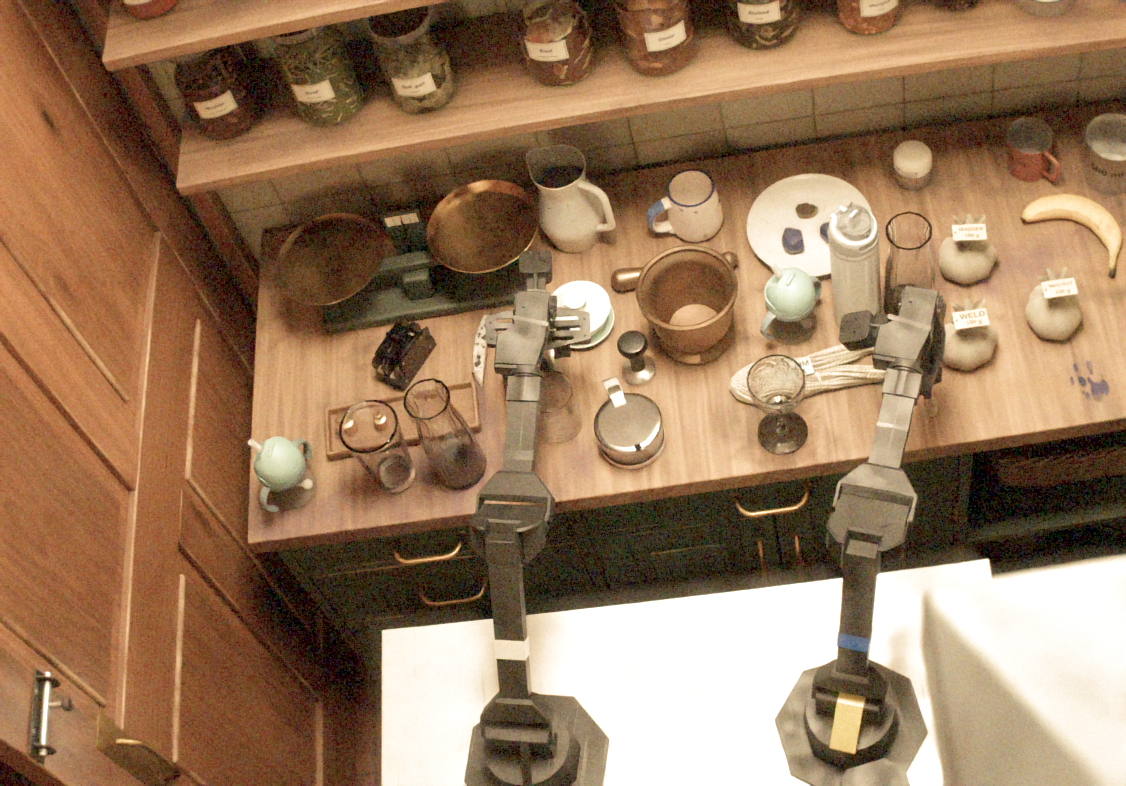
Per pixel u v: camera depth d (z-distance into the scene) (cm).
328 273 249.8
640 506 243.6
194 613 240.1
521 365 217.7
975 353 230.6
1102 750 72.2
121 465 219.7
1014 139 250.0
